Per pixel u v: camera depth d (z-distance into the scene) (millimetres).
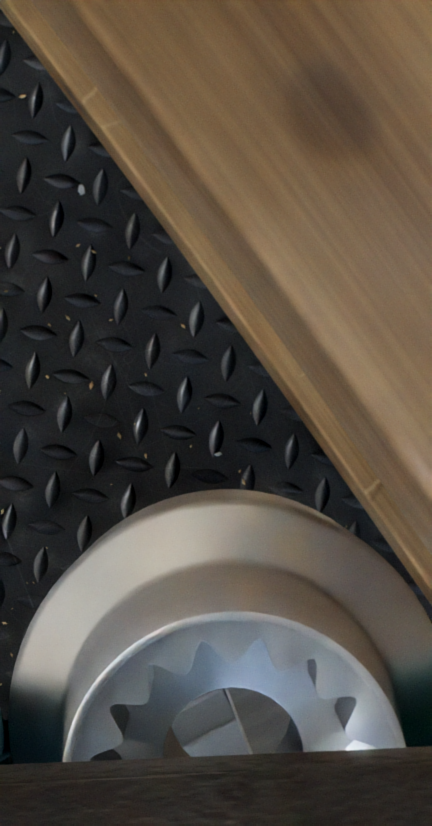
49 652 135
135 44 200
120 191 1076
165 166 228
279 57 199
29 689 136
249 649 122
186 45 200
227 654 113
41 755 135
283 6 198
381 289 203
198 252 851
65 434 1100
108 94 231
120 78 206
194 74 200
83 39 213
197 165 202
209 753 975
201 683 122
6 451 1103
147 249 1081
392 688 126
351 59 199
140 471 1102
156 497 1104
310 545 132
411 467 207
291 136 201
